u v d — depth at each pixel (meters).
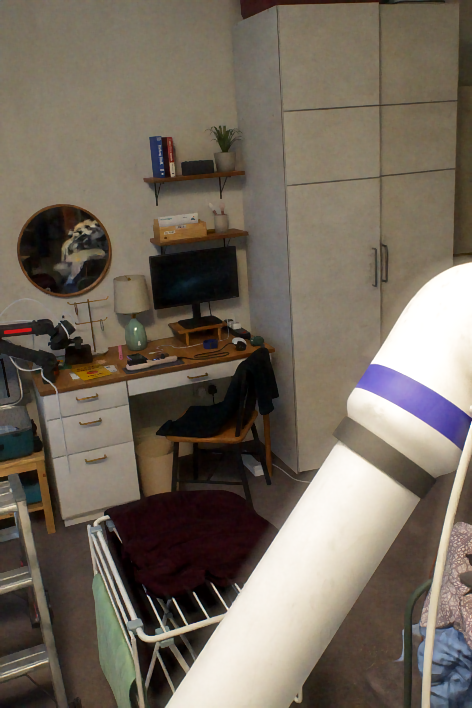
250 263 3.979
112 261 3.768
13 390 3.619
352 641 2.597
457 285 0.584
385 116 3.487
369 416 0.587
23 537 2.212
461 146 4.151
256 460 4.012
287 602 0.567
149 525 1.975
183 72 3.649
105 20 3.446
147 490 3.694
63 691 2.196
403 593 2.841
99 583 1.979
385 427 0.577
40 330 3.255
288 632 0.563
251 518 1.928
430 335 0.582
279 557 0.586
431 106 3.569
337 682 2.411
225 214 3.826
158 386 3.455
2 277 3.579
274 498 3.646
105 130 3.580
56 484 3.425
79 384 3.293
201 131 3.764
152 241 3.762
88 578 3.088
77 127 3.526
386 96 3.461
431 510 3.429
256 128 3.588
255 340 3.658
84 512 3.503
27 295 3.648
